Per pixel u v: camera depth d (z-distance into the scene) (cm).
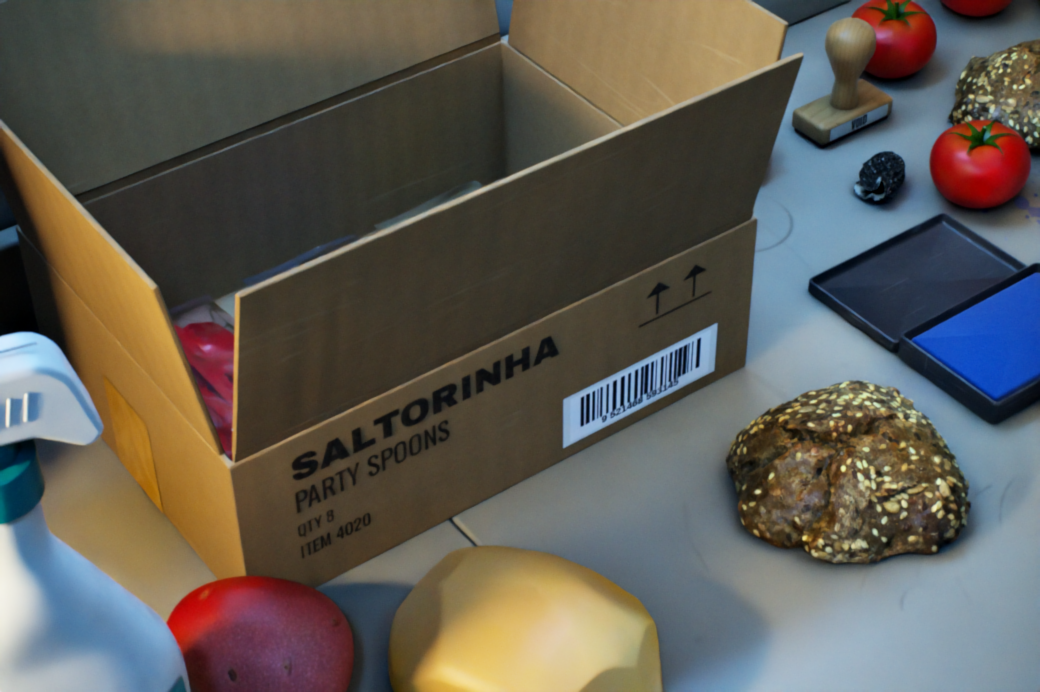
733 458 95.7
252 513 86.1
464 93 111.5
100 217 100.4
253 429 82.9
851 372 103.1
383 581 91.9
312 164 107.3
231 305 107.9
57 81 96.3
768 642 88.5
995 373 100.8
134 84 98.7
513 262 86.0
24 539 67.4
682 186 90.4
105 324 90.8
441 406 90.1
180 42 99.4
